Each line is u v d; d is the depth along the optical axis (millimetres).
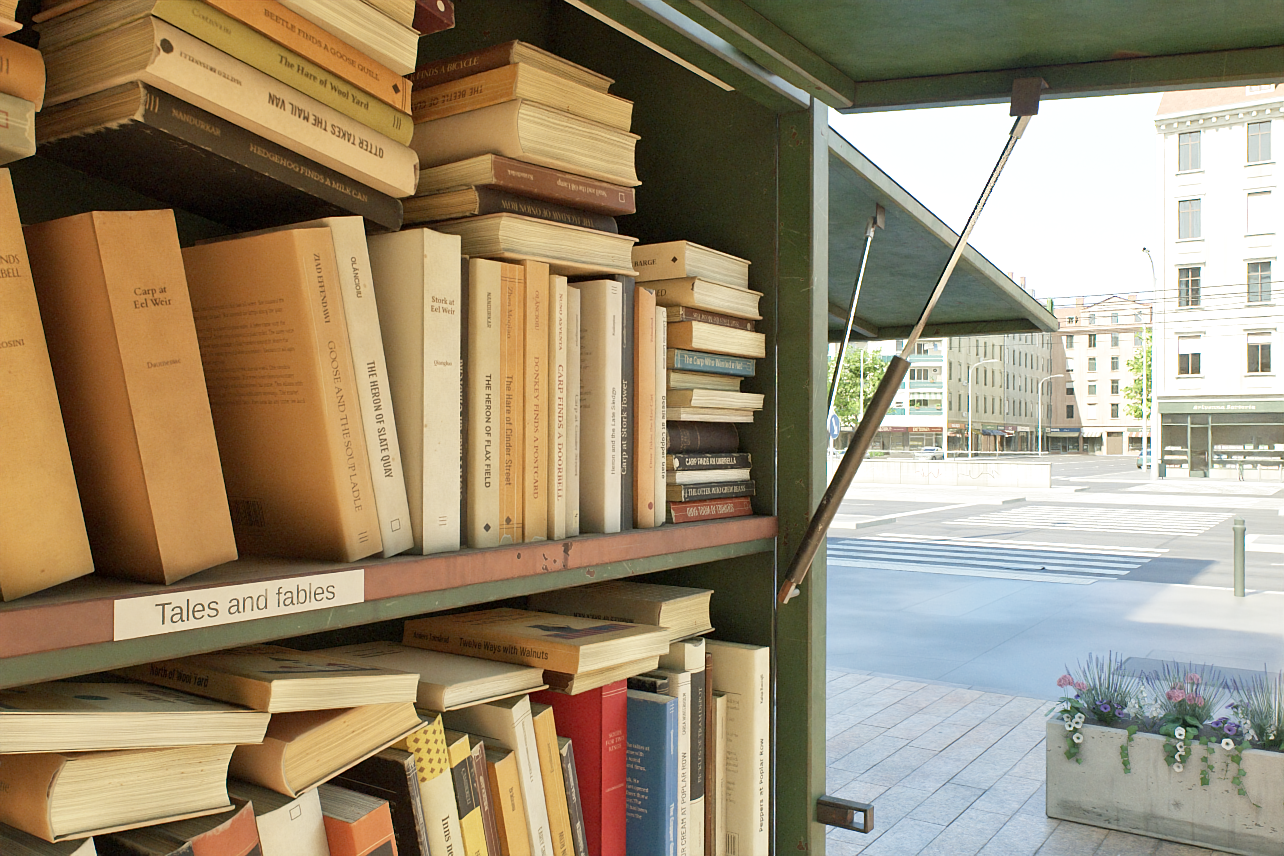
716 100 1104
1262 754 4674
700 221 1113
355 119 652
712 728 1007
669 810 877
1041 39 848
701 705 981
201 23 558
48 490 491
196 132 568
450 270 700
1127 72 870
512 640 815
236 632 554
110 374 524
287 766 611
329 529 640
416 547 684
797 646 1048
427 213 784
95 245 510
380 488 658
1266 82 827
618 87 1176
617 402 863
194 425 550
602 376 851
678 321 951
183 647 529
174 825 585
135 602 504
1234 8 750
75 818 514
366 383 649
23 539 481
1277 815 4638
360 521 644
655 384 914
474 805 738
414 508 685
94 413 540
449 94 807
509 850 767
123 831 582
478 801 741
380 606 635
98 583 542
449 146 798
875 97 995
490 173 756
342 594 607
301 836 617
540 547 753
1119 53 864
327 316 623
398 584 642
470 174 768
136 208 818
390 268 699
